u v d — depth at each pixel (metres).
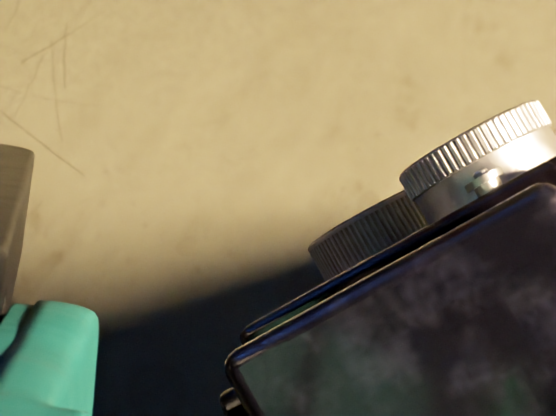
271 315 0.268
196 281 0.398
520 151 0.276
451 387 0.243
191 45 0.400
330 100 0.392
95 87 0.405
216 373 0.397
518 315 0.241
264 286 0.394
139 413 0.401
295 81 0.394
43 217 0.407
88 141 0.405
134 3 0.403
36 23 0.408
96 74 0.405
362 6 0.391
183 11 0.400
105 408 0.402
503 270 0.242
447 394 0.243
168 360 0.399
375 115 0.389
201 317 0.398
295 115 0.394
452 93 0.386
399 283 0.245
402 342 0.245
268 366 0.249
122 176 0.403
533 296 0.241
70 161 0.406
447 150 0.276
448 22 0.386
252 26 0.396
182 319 0.399
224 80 0.398
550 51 0.381
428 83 0.387
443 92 0.386
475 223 0.244
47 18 0.408
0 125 0.410
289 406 0.248
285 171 0.394
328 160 0.392
